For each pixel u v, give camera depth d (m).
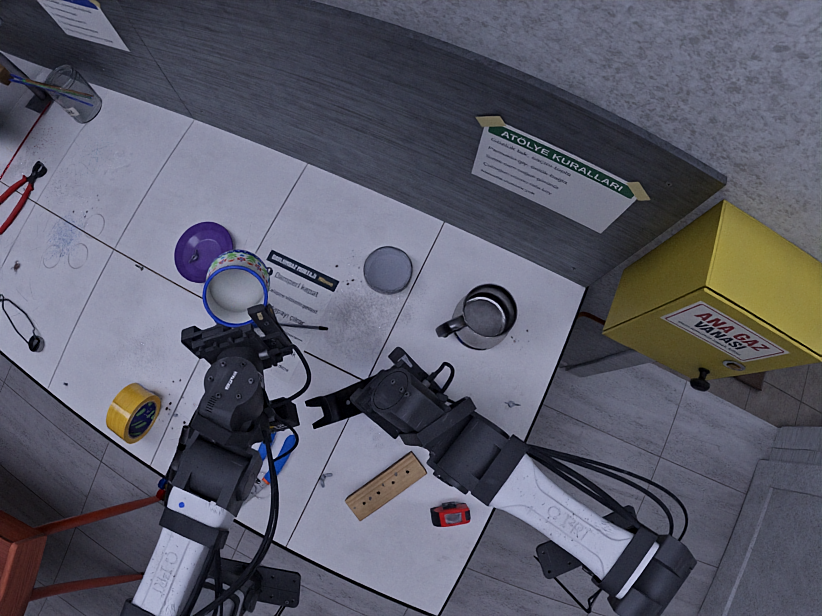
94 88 1.002
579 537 0.416
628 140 0.470
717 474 1.544
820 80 0.290
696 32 0.317
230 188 0.934
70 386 0.843
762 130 0.366
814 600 1.061
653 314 0.583
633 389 1.619
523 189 0.670
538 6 0.380
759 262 0.467
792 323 0.452
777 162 0.388
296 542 0.789
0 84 1.017
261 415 0.504
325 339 0.869
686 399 1.609
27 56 0.996
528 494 0.452
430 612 0.762
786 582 1.158
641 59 0.378
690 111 0.402
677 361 0.694
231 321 0.650
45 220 0.923
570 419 1.597
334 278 0.894
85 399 0.838
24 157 0.962
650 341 0.674
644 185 0.525
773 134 0.362
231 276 0.710
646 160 0.483
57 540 1.468
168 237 0.912
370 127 0.703
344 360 0.861
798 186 0.396
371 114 0.666
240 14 0.545
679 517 1.513
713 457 1.559
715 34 0.308
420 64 0.515
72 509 1.499
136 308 0.880
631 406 1.606
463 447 0.496
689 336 0.586
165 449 0.821
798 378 1.621
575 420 1.596
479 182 0.714
